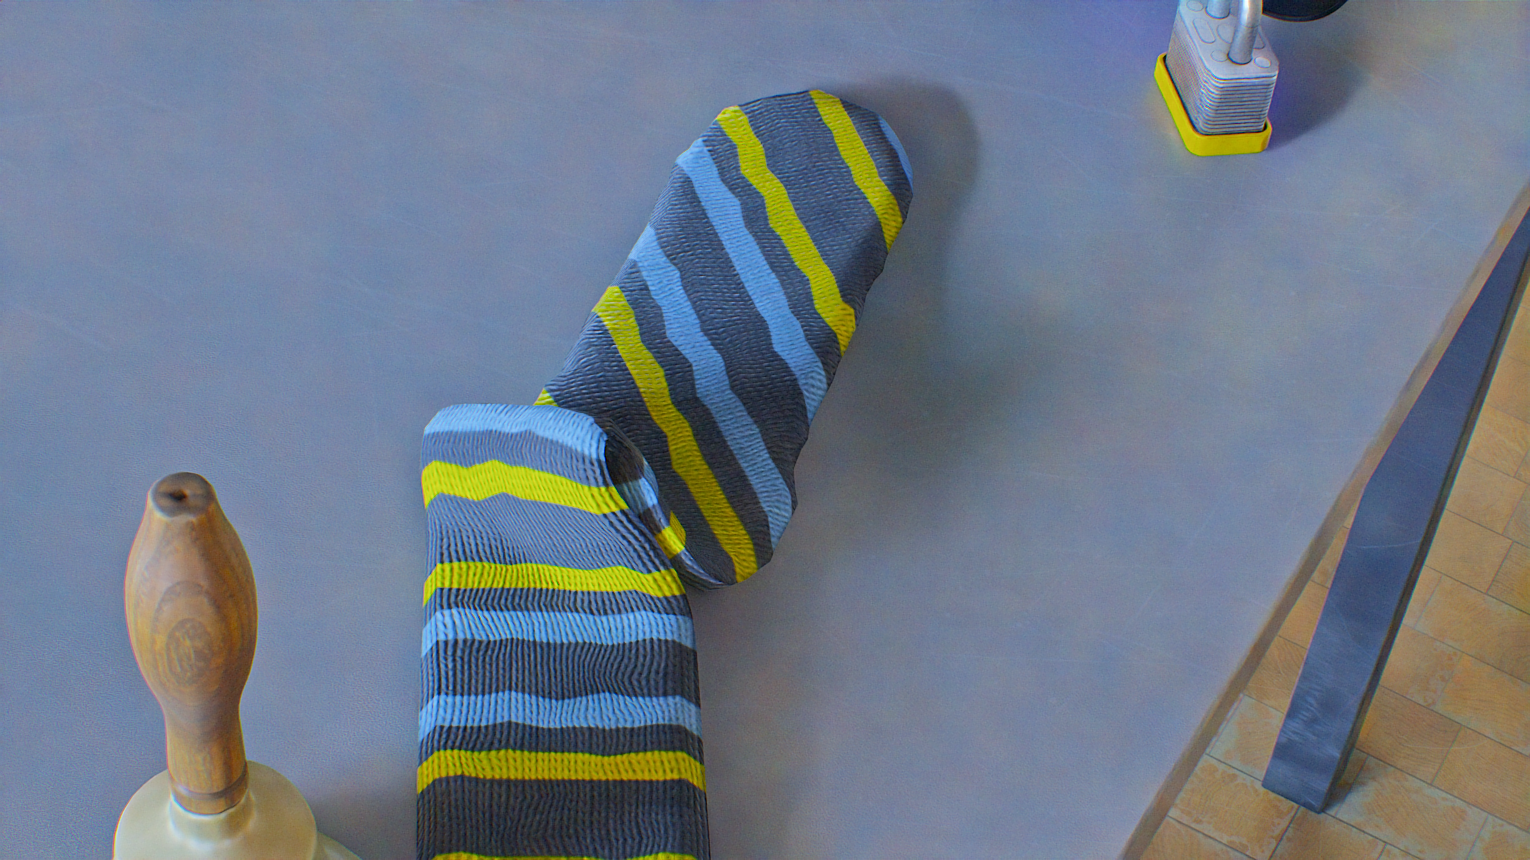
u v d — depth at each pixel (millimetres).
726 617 718
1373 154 873
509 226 812
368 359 769
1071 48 895
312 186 816
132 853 585
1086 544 747
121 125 828
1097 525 752
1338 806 1639
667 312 781
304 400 756
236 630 533
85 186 807
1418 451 1421
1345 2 890
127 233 795
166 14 866
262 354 767
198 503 516
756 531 727
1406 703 1699
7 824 651
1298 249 838
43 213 798
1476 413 1418
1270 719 1681
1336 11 924
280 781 602
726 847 668
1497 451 1860
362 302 785
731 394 761
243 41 860
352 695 688
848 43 886
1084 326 805
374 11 876
